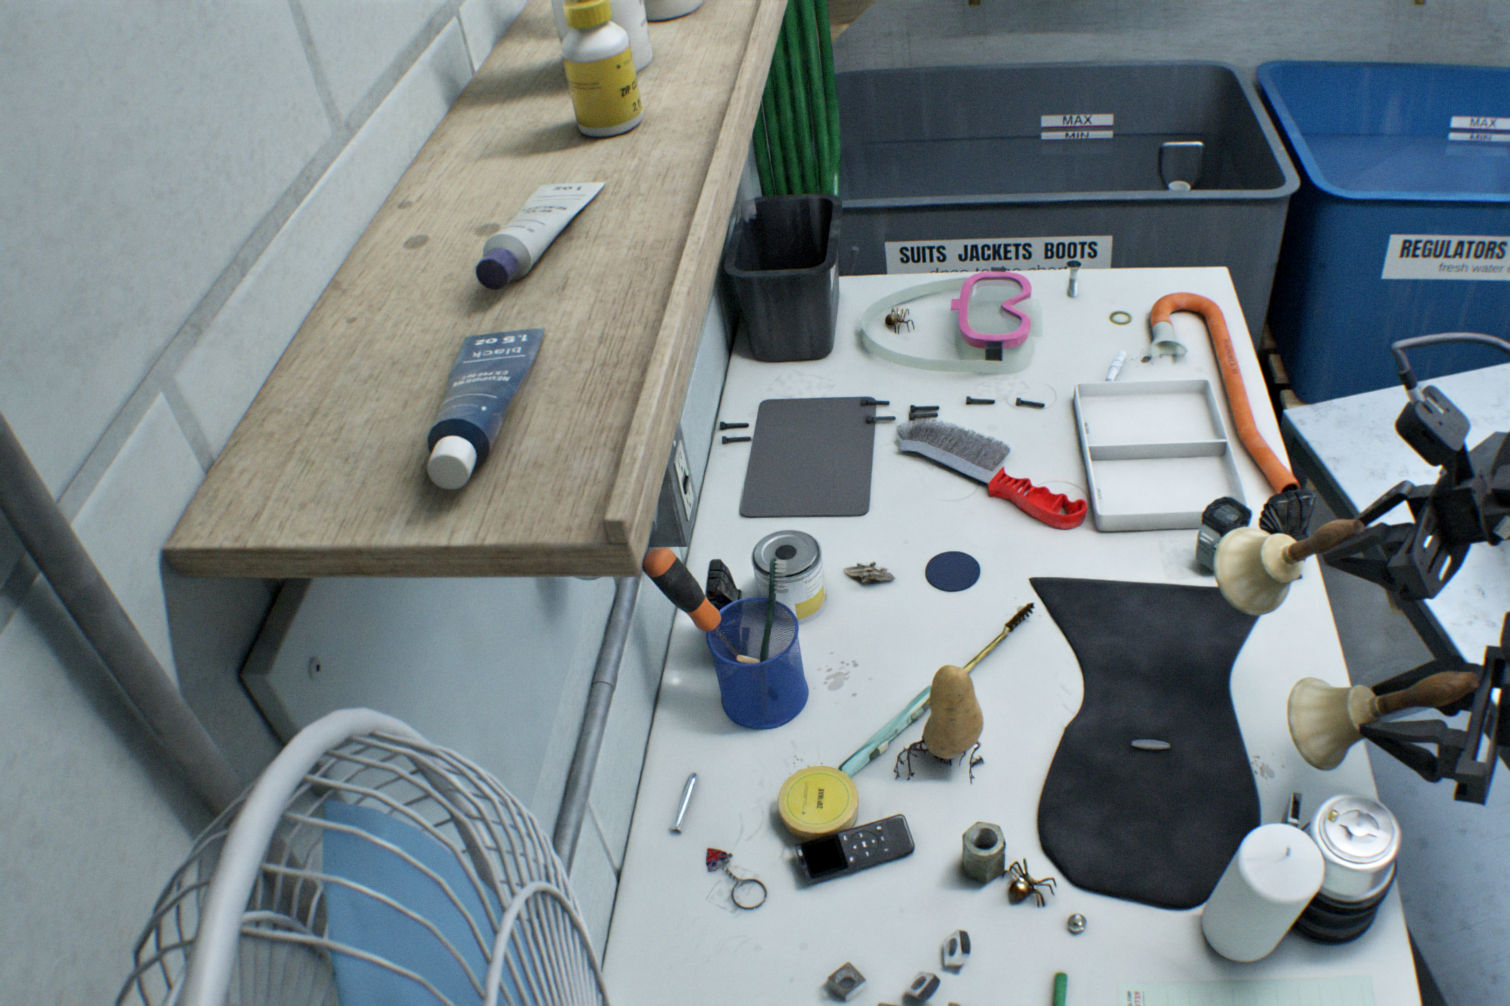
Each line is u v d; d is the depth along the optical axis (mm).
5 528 388
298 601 561
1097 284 1716
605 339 542
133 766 456
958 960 1002
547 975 299
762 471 1502
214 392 518
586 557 451
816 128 1792
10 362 390
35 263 401
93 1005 418
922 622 1300
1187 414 1484
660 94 731
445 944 241
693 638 1324
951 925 1042
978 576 1334
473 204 655
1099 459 1442
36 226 401
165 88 473
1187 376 1544
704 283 574
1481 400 1459
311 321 589
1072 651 1246
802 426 1555
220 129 516
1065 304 1689
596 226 618
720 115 698
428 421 514
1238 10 2502
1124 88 2607
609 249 599
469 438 473
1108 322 1647
